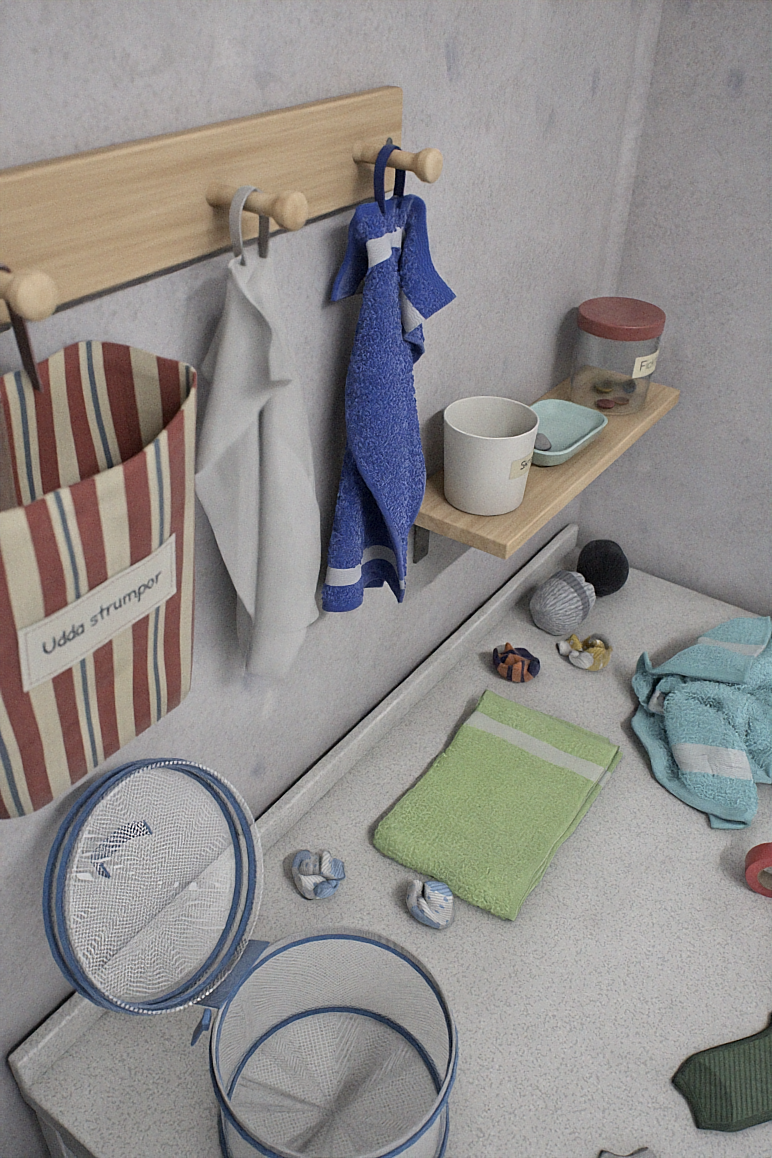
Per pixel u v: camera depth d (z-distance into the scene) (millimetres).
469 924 869
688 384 1175
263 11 586
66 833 642
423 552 1020
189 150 557
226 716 829
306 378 753
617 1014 803
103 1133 718
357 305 774
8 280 437
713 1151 718
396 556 824
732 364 1133
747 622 1099
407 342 754
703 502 1237
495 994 815
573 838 951
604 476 1304
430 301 714
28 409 536
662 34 1014
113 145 527
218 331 631
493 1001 810
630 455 1266
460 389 969
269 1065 762
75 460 585
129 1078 751
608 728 1076
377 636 1012
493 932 863
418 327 756
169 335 617
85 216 515
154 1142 714
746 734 995
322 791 980
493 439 864
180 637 607
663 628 1224
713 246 1083
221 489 654
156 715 623
